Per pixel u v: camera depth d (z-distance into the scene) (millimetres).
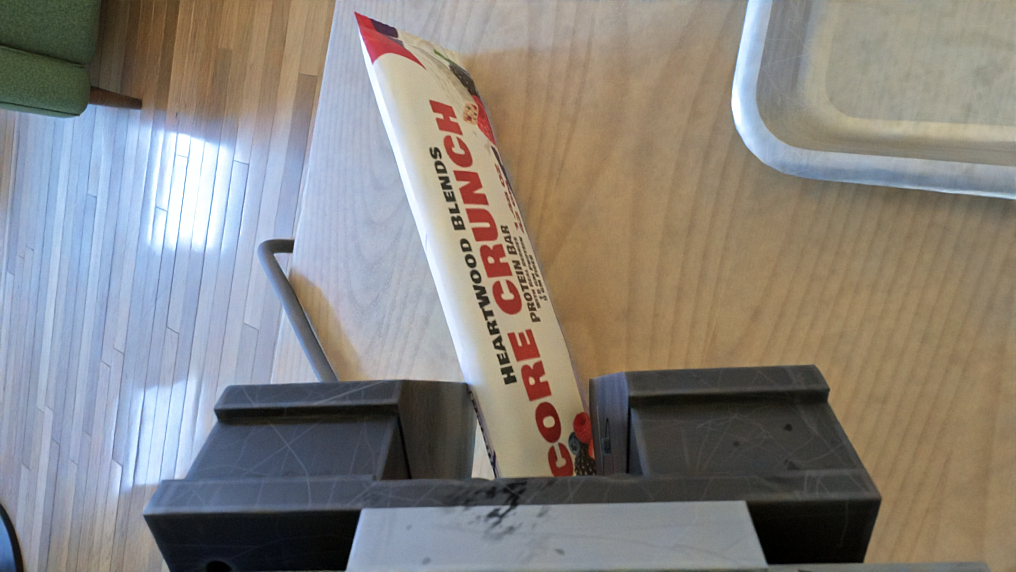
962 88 144
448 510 73
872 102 153
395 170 237
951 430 147
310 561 79
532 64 204
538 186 204
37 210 2085
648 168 185
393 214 237
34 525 2143
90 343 1915
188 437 1649
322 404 93
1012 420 141
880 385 154
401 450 95
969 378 145
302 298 265
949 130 144
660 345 184
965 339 145
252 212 1491
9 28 1435
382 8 238
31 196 2107
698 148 177
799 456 81
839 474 74
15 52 1460
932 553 149
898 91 150
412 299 233
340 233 253
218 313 1569
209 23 1566
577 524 71
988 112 141
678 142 180
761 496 72
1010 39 139
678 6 179
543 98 203
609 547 68
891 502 154
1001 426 142
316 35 1364
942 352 148
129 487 1811
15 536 2218
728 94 172
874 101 153
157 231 1707
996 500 143
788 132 152
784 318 166
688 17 178
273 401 94
